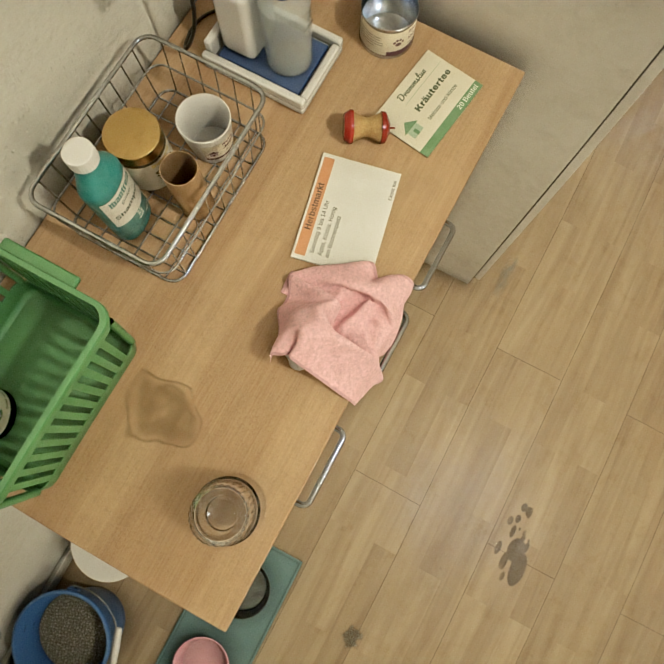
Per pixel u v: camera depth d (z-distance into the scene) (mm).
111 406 695
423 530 1518
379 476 1542
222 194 698
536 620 1479
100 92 669
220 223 744
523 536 1520
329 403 701
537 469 1555
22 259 576
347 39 801
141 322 716
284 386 704
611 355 1621
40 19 577
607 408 1591
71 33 627
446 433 1568
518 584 1496
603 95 797
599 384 1604
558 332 1631
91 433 689
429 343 1617
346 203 750
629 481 1553
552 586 1497
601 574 1505
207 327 717
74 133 717
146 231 736
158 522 670
